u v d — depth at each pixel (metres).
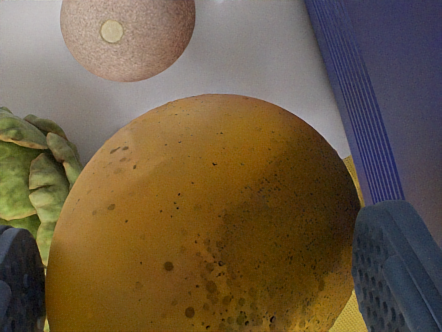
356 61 0.188
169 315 0.095
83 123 0.285
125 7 0.219
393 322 0.093
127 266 0.097
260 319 0.102
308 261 0.110
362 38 0.171
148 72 0.244
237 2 0.287
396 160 0.169
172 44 0.236
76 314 0.097
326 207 0.119
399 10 0.126
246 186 0.108
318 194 0.118
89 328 0.095
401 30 0.130
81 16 0.224
